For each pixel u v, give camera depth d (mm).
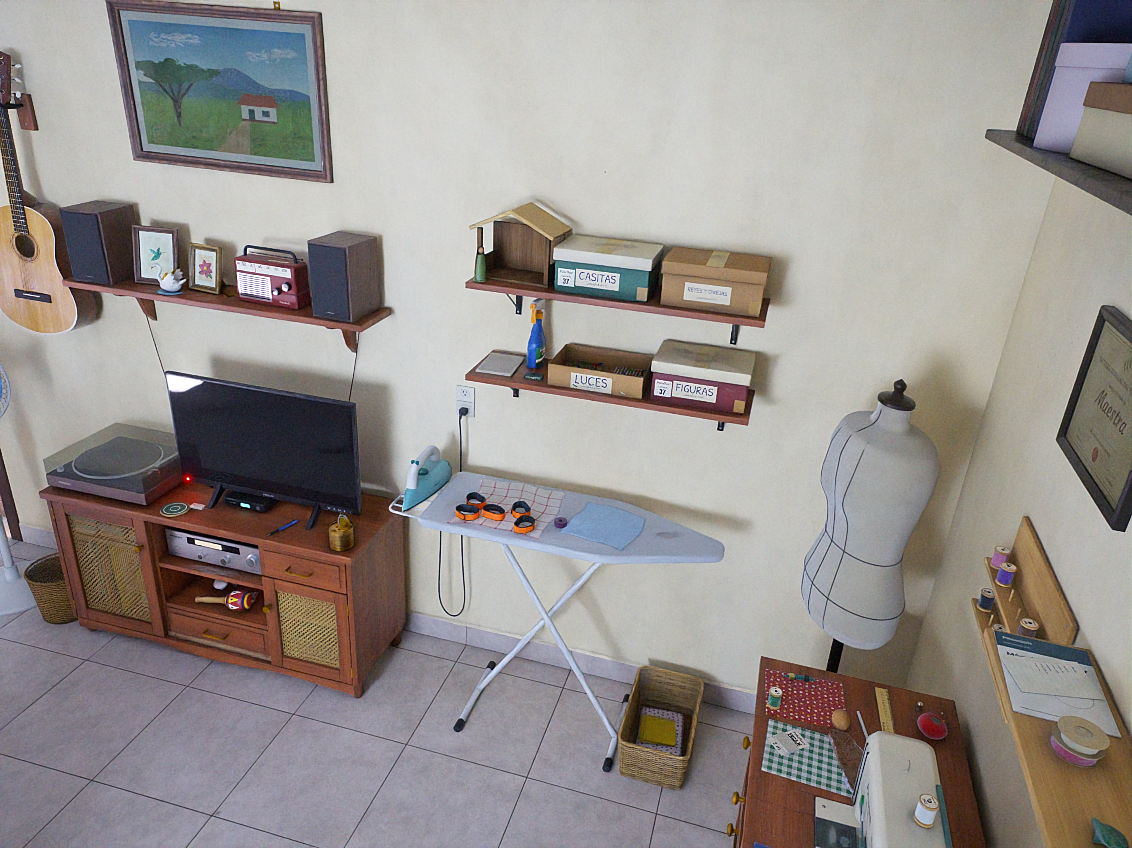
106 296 3203
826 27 2192
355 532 2914
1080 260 1887
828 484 2236
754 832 1776
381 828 2605
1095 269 1787
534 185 2570
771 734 2026
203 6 2616
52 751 2819
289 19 2565
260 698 3073
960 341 2406
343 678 3024
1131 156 1120
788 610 2915
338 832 2585
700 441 2754
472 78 2495
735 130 2349
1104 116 1228
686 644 3094
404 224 2742
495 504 2706
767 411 2649
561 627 3227
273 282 2767
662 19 2291
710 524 2867
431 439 3050
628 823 2668
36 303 3127
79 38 2805
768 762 1948
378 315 2785
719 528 2863
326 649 3008
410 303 2852
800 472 2699
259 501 3003
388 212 2741
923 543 2679
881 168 2285
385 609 3143
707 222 2469
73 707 2997
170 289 2857
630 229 2541
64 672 3150
